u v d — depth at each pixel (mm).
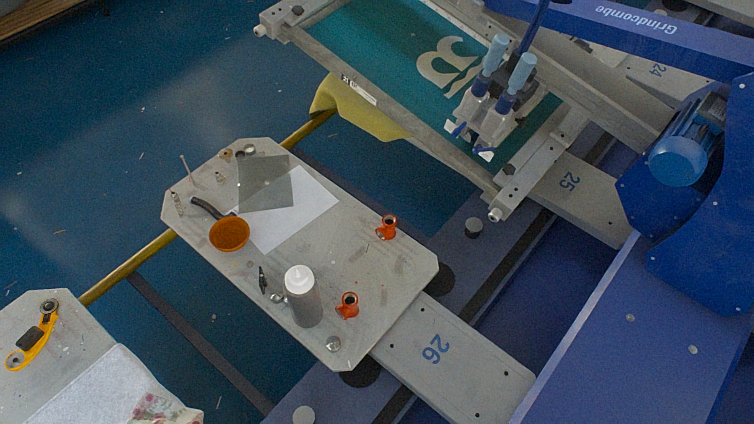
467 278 1621
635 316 1444
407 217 2691
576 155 1936
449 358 1411
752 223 1256
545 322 1649
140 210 2679
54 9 3422
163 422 1220
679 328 1426
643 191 1437
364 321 1439
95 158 2879
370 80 1699
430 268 1543
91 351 1372
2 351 1366
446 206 2738
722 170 1240
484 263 1654
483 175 1533
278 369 2210
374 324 1435
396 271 1534
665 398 1313
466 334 1451
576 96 1473
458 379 1378
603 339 1403
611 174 2019
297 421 1313
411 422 1462
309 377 1428
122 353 1367
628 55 2205
